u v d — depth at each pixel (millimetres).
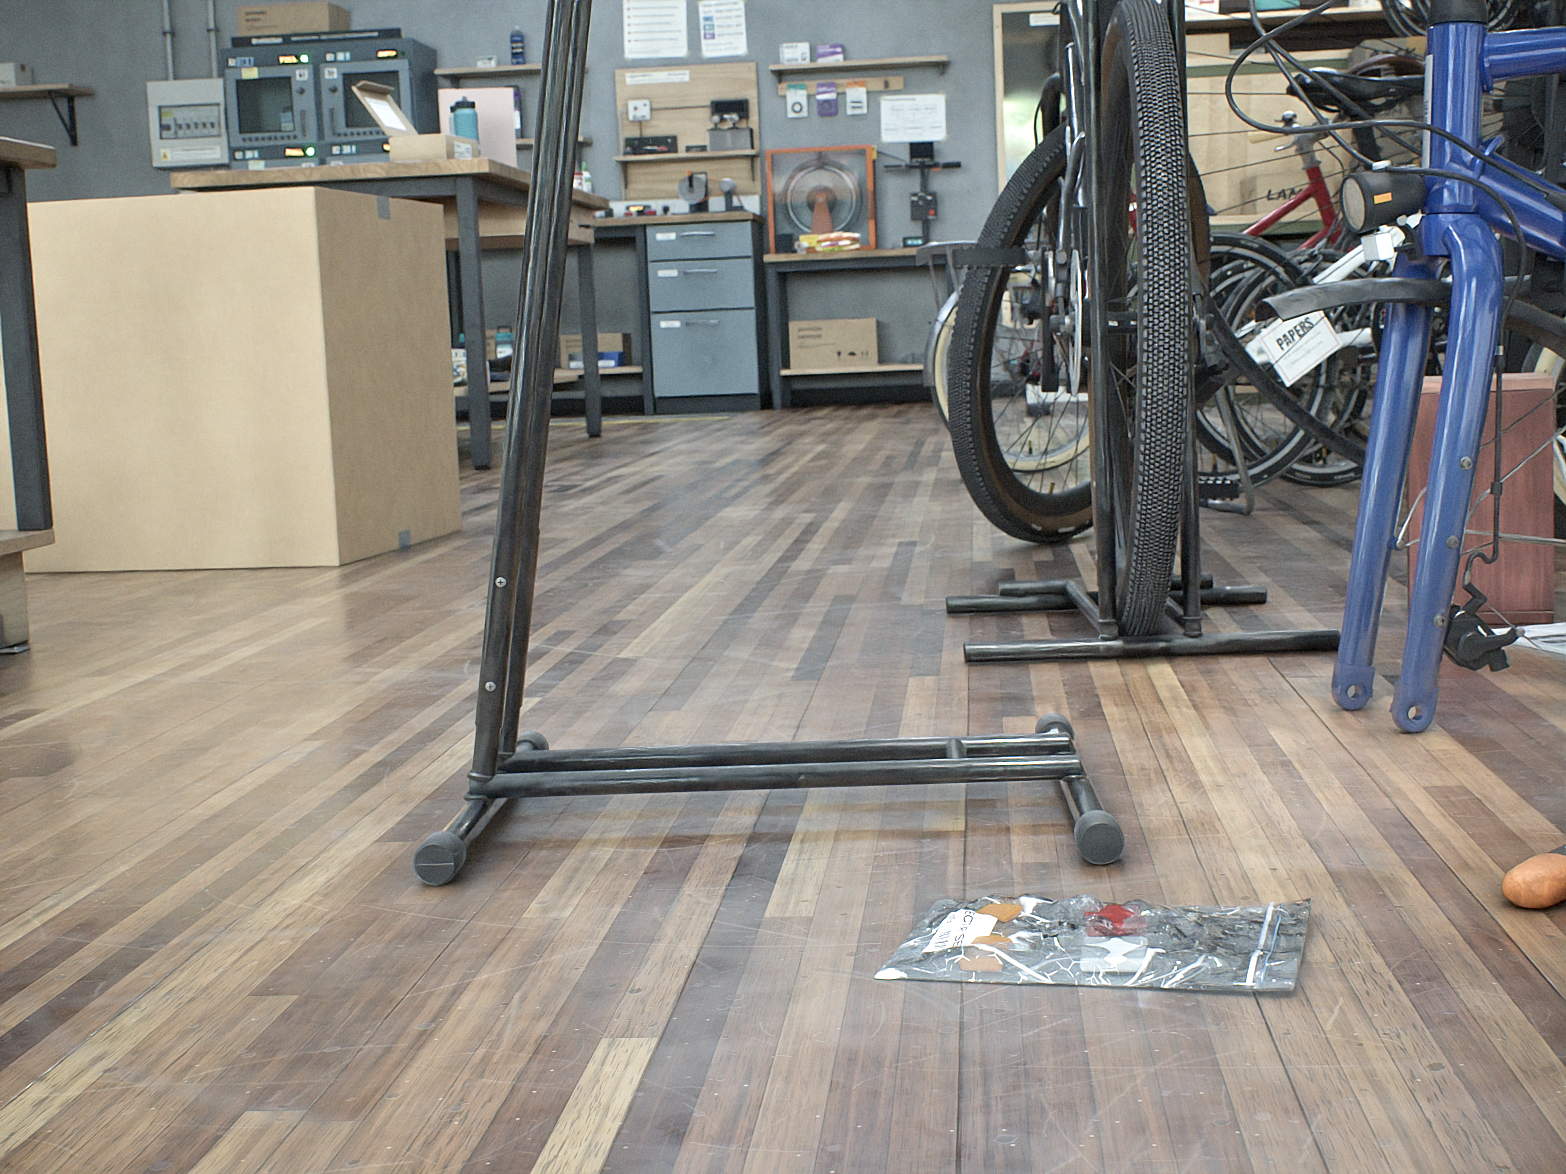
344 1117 999
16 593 2741
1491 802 1529
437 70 10232
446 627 2734
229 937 1317
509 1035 1107
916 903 1327
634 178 10418
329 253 3558
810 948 1240
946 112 10276
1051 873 1385
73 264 3594
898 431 7415
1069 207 2458
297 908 1379
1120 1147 922
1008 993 1141
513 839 1546
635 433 8155
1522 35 1790
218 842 1577
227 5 10511
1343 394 5725
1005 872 1393
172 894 1429
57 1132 995
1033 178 3128
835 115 10323
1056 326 2350
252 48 10064
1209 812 1536
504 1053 1079
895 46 10260
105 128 10635
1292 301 1778
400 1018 1143
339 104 10040
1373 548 1887
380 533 3753
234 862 1512
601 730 1963
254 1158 953
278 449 3566
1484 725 1809
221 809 1691
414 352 3929
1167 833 1479
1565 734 1757
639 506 4579
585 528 4096
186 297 3564
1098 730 1861
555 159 1511
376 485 3738
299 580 3378
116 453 3621
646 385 10001
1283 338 3805
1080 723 1897
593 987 1183
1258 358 3804
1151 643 2237
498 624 1546
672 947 1254
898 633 2505
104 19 10571
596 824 1582
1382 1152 904
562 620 2753
